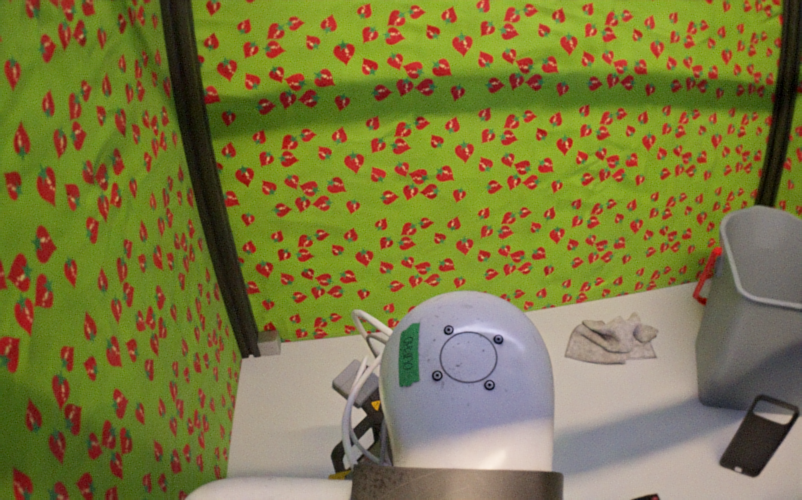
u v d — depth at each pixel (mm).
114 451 387
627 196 932
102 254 436
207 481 616
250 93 736
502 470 165
